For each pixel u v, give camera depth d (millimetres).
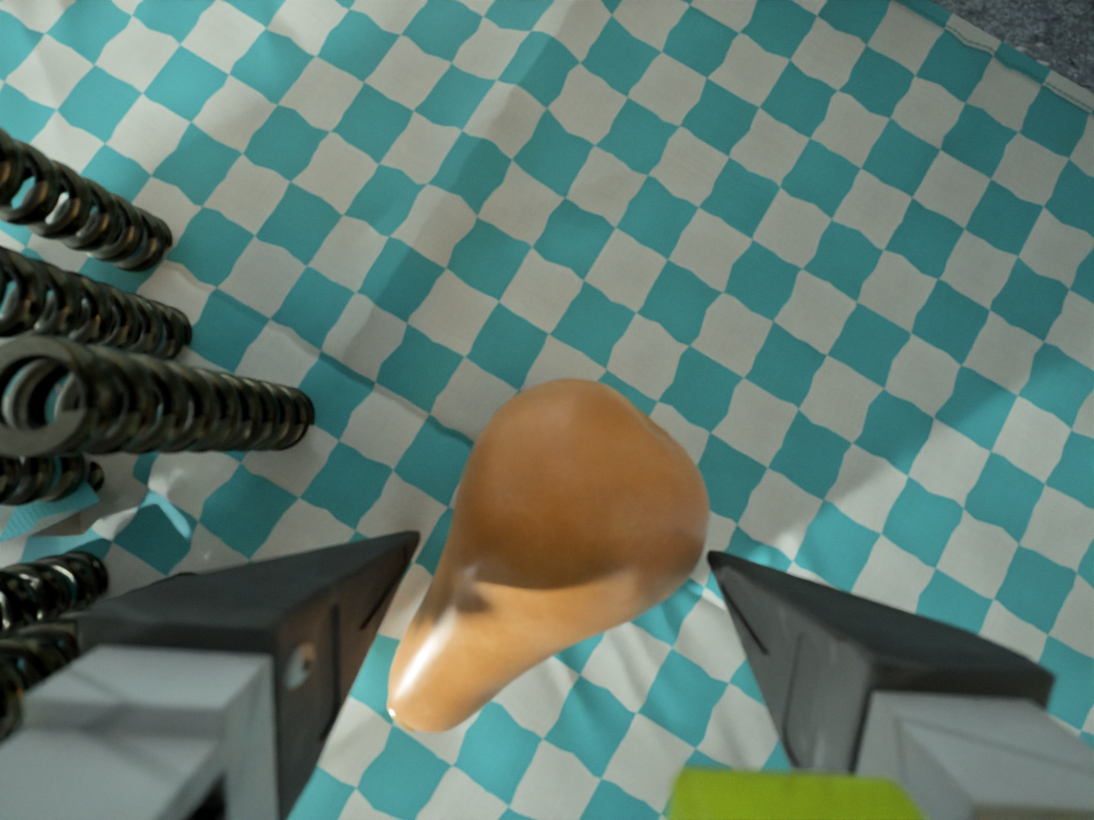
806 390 154
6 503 123
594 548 81
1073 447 154
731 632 145
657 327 155
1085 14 174
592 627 92
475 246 154
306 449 147
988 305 159
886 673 56
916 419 154
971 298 159
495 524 88
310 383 149
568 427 89
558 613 88
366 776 137
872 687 56
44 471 123
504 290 155
